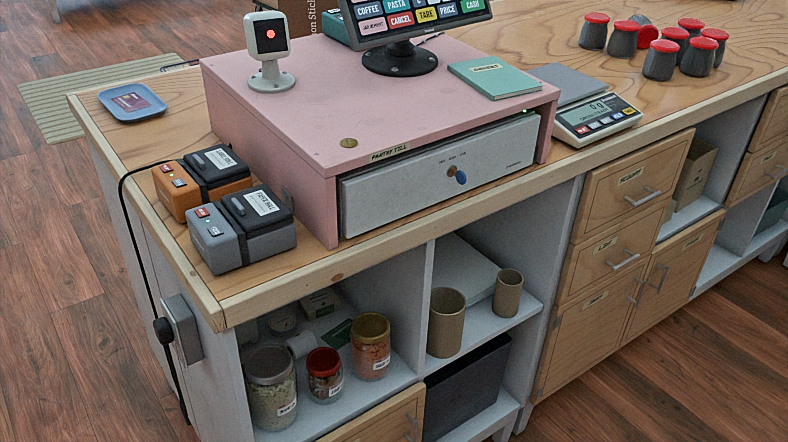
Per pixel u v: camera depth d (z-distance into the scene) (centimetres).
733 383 201.4
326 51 119.6
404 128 95.5
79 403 188.4
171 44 422.1
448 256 154.1
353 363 125.3
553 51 163.4
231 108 109.4
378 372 125.7
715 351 212.3
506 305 139.8
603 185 129.2
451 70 112.9
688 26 158.8
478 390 157.0
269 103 101.1
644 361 207.8
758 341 216.6
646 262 164.7
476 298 144.5
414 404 128.7
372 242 96.7
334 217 91.6
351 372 128.4
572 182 125.7
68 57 399.5
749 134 168.3
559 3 196.5
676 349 212.5
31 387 192.6
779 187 238.6
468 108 101.6
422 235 102.2
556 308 147.5
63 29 439.1
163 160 114.5
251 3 496.4
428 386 171.9
